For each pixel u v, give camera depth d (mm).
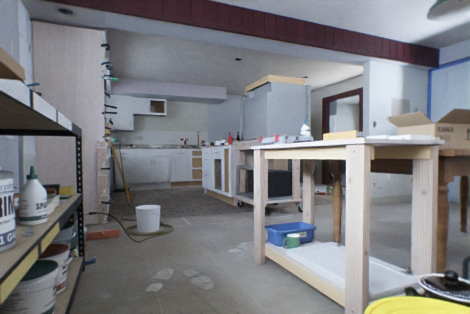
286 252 1654
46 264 1160
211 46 4216
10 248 701
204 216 3390
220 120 7454
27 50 2594
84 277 1682
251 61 4902
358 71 5498
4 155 2016
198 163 6615
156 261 1936
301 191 5703
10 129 1623
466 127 1410
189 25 2888
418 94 4440
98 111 3000
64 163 2897
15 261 613
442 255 1377
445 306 650
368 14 3274
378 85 4110
